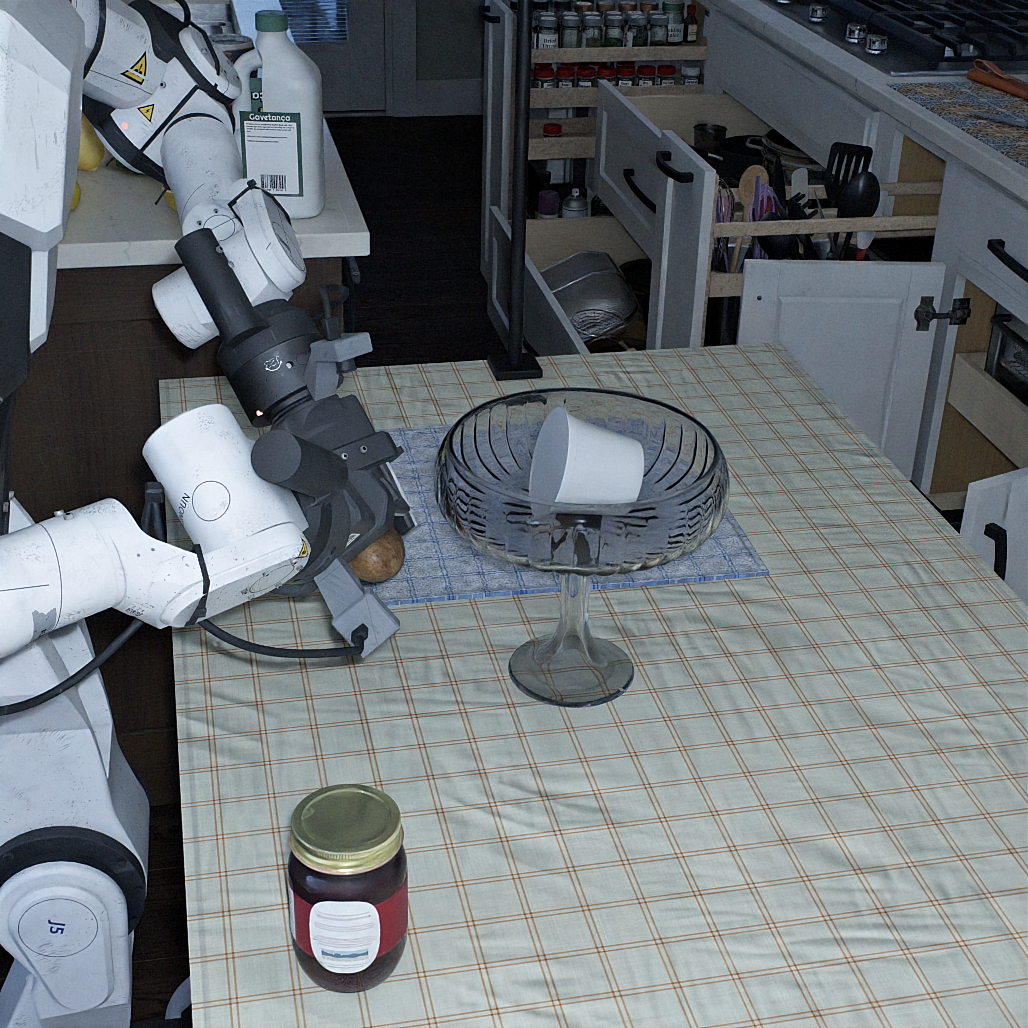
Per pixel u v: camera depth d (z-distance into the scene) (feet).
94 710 4.599
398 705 4.517
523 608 4.994
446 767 4.272
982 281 8.412
